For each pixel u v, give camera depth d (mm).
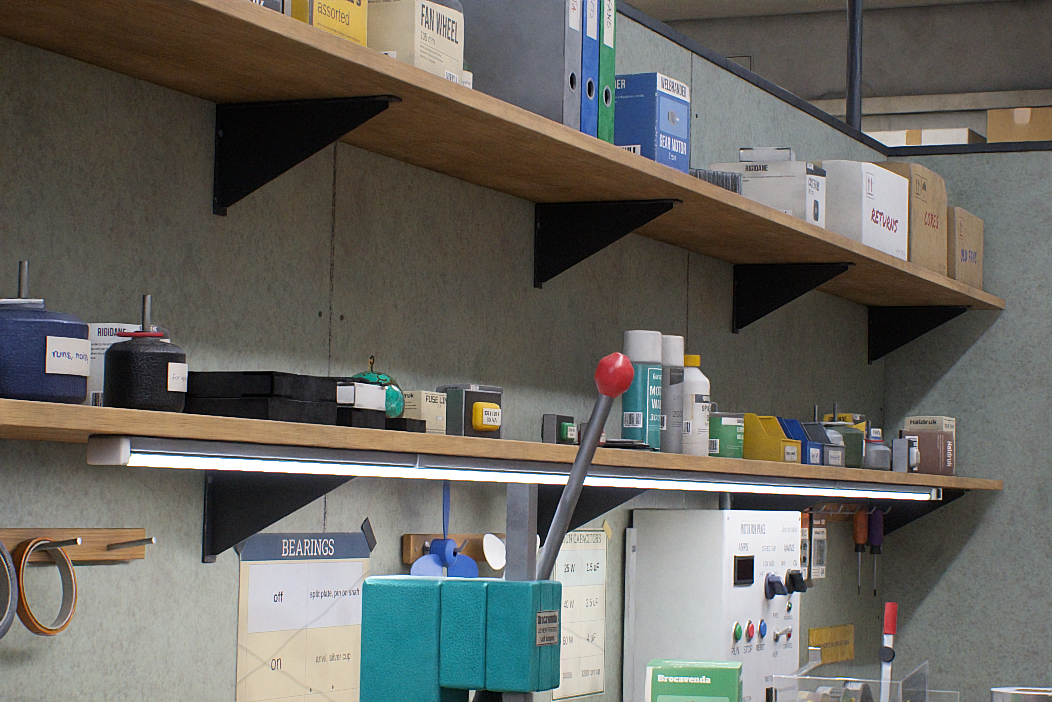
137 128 2399
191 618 2488
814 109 4515
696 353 3914
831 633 4603
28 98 2230
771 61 7647
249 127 2531
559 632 2147
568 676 3409
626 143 3178
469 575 3002
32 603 2232
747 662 3655
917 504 4805
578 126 2822
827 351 4597
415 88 2415
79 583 2302
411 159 2917
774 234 3626
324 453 2239
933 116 7430
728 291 4063
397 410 2677
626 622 3589
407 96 2464
